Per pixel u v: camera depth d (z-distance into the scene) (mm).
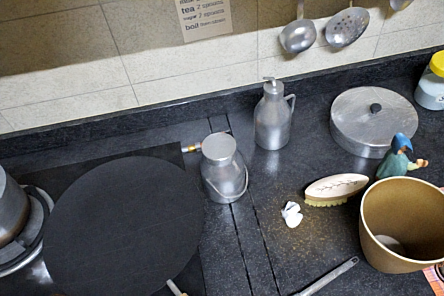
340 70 904
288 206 739
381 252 551
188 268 621
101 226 634
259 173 820
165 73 824
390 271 609
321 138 866
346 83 943
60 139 893
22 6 647
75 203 666
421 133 851
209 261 705
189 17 727
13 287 626
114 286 567
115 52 756
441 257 559
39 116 849
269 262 696
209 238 734
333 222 733
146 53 773
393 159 688
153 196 663
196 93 891
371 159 818
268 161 838
